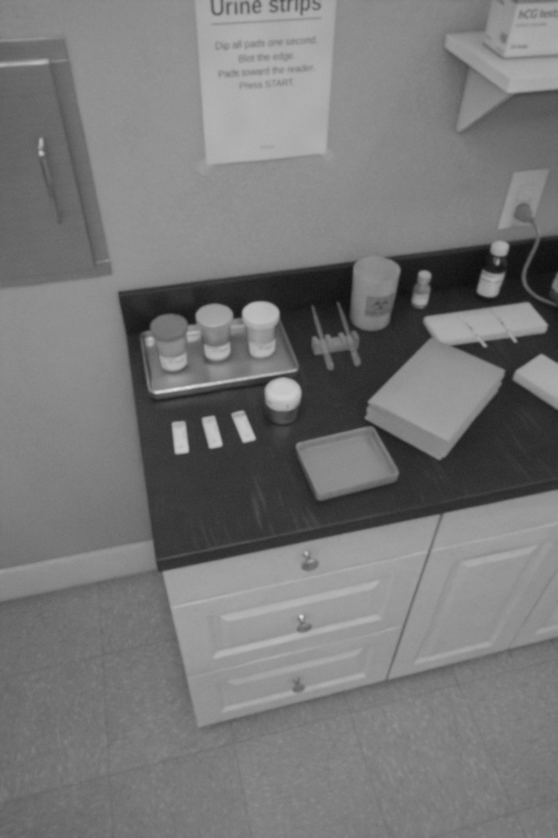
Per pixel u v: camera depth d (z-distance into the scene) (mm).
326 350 1241
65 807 1486
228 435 1092
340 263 1307
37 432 1439
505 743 1595
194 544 940
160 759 1560
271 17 962
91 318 1262
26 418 1402
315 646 1341
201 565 1007
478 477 1034
